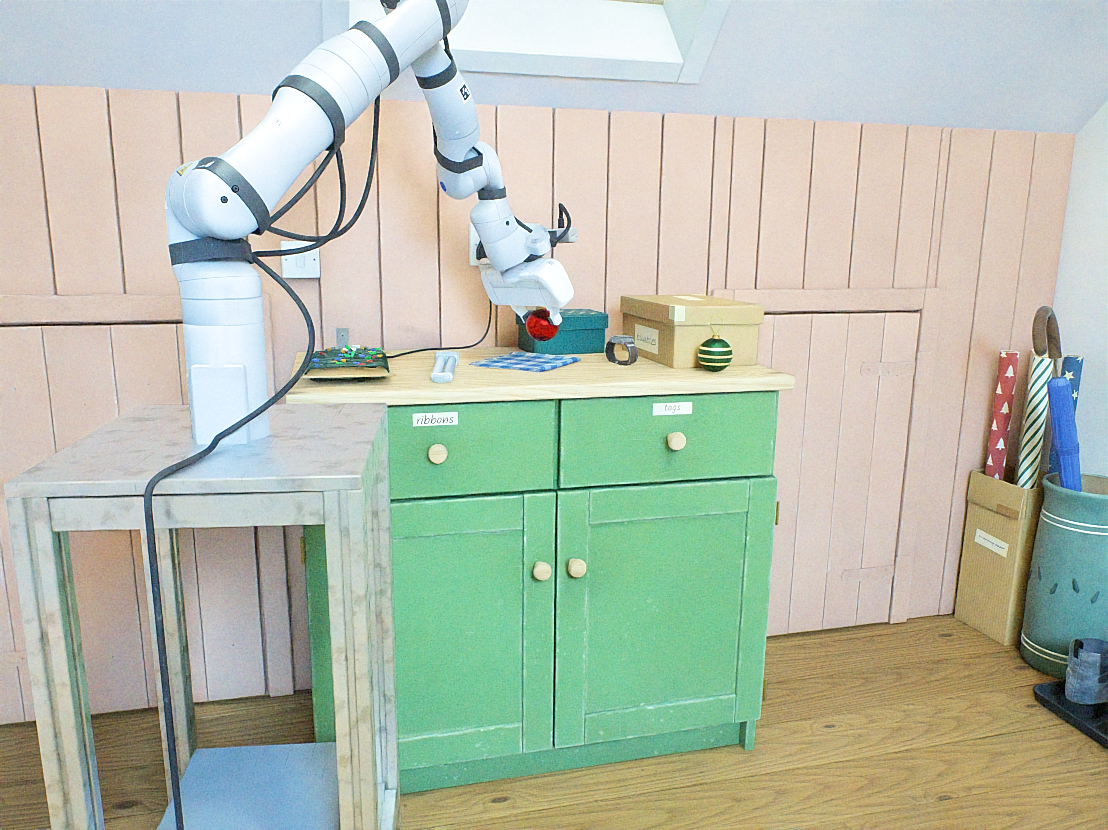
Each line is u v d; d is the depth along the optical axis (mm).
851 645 2143
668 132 1844
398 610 1440
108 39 1483
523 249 1468
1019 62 1868
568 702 1553
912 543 2221
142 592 1759
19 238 1581
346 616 931
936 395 2160
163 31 1487
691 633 1594
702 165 1879
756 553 1585
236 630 1826
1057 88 1955
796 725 1793
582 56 1665
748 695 1649
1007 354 2108
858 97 1883
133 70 1542
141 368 1668
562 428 1438
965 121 2001
